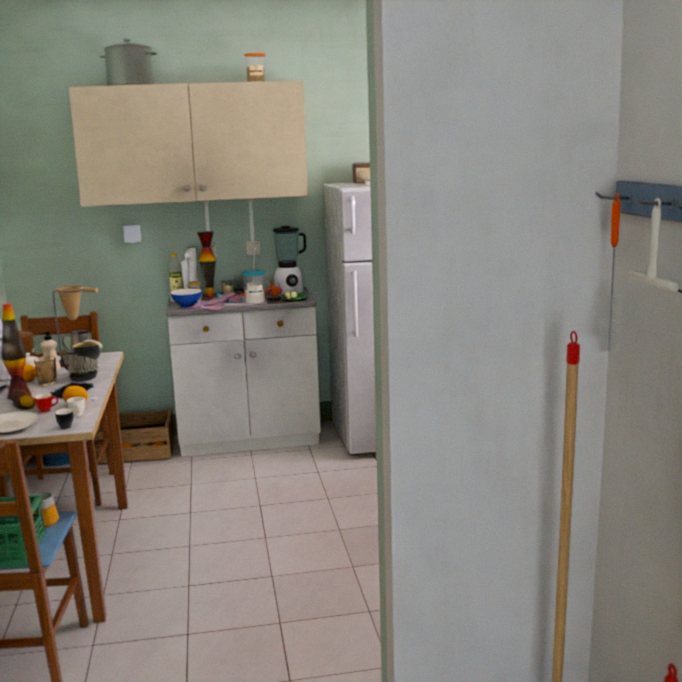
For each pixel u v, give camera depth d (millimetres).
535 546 1837
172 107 4034
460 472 1755
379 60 1542
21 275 4394
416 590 1808
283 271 4433
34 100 4191
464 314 1668
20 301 4427
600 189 1655
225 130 4108
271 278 4651
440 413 1712
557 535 1840
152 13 4192
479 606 1849
